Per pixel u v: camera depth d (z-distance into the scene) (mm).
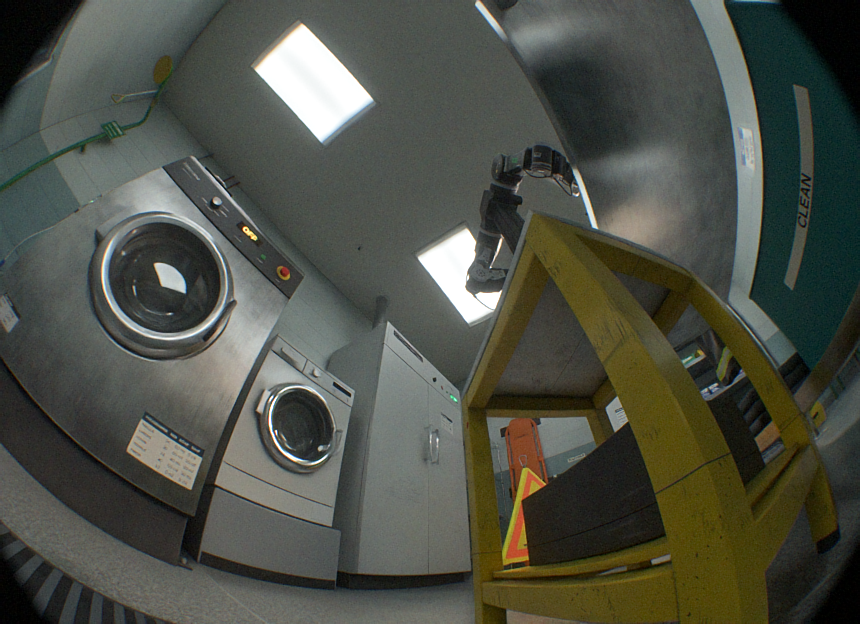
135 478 333
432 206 2473
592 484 201
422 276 3008
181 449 485
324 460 1176
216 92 1439
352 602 593
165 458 432
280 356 1281
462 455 2365
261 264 1008
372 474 1375
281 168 2123
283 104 1677
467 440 436
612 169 537
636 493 147
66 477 160
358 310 3290
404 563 1187
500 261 2871
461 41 1400
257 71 1405
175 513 390
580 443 2578
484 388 430
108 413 332
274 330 2068
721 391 1524
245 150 1935
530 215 279
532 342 407
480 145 2062
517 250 314
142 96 981
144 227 524
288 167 2126
